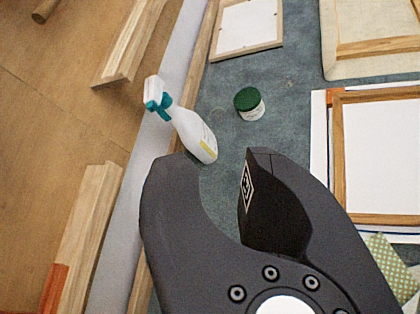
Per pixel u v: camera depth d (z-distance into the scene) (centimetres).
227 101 73.1
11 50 34.1
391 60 56.0
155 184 10.8
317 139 55.8
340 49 61.5
